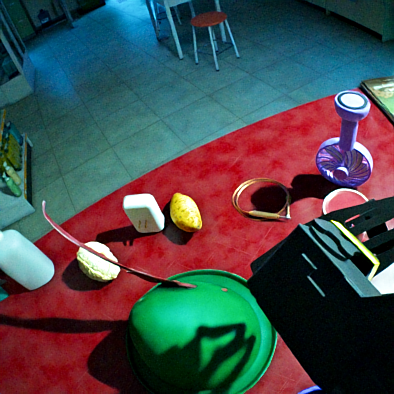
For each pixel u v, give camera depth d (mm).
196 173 729
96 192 2219
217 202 667
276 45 3003
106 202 734
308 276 148
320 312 137
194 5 4268
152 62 3280
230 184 689
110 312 562
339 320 130
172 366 406
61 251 674
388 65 2480
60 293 607
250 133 774
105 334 536
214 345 413
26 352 536
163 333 395
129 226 677
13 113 3386
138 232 662
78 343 534
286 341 145
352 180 615
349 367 120
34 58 4477
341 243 159
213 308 437
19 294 624
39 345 542
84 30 4689
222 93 2631
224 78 2775
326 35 2987
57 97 3310
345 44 2813
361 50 2701
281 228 597
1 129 2245
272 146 732
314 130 737
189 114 2540
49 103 3271
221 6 4028
